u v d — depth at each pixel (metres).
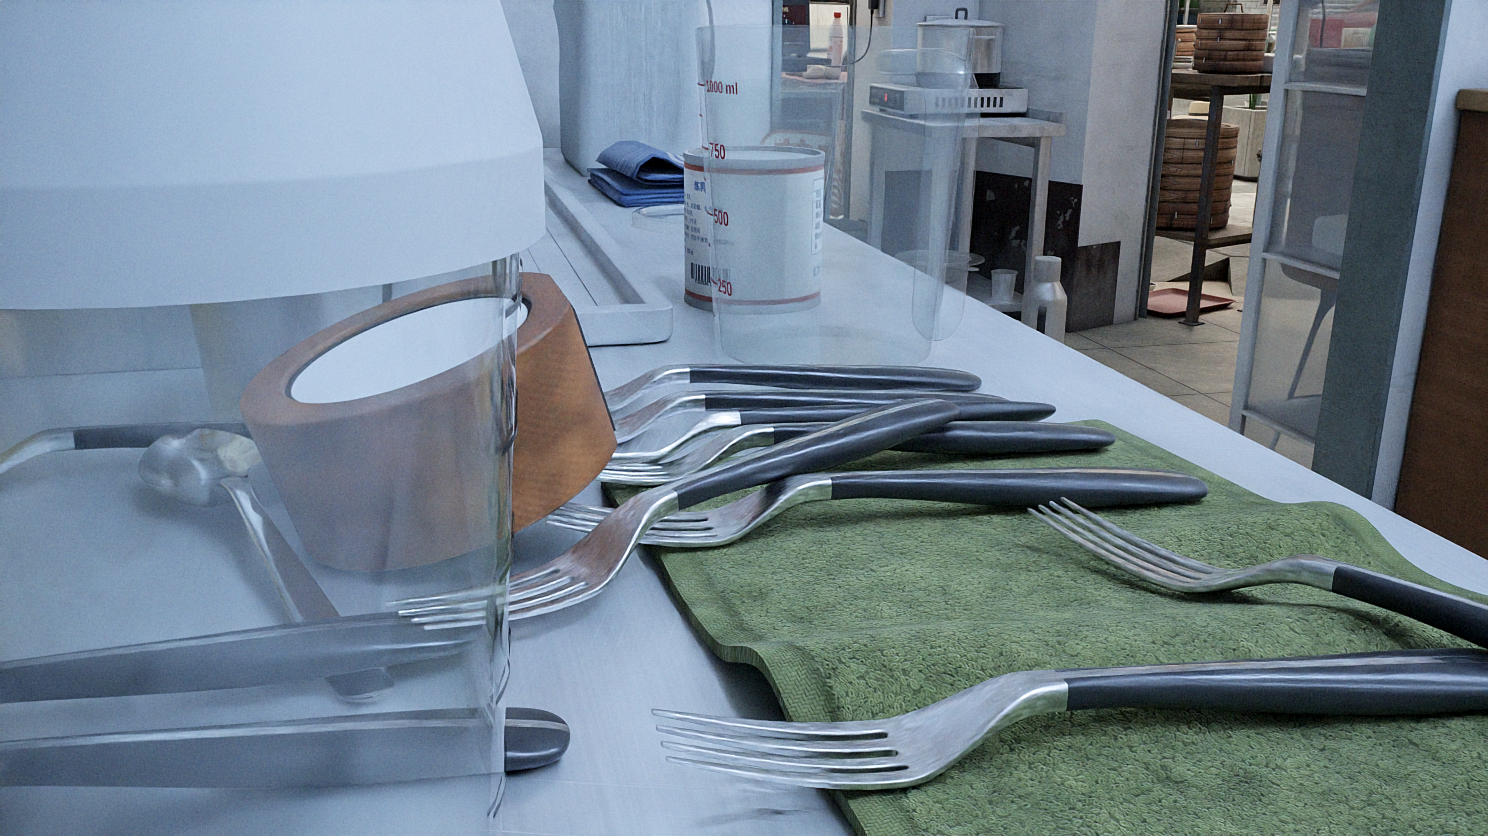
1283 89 2.155
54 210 0.128
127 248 0.130
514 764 0.269
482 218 0.154
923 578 0.356
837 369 0.536
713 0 1.523
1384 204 1.882
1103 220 4.067
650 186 1.082
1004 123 3.645
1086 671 0.273
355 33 0.139
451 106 0.149
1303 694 0.278
